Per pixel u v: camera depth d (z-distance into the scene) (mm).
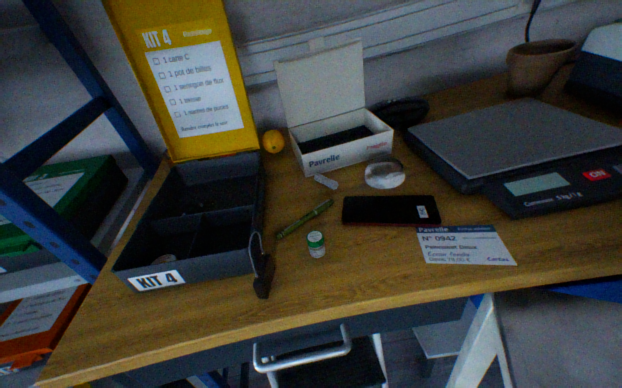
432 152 550
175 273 421
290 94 661
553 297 411
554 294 414
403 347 1153
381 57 821
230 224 525
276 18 730
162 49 565
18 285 571
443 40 820
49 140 542
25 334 817
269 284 408
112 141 879
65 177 703
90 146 882
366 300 374
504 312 403
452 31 763
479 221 447
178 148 647
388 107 709
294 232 493
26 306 892
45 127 836
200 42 560
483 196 487
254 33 744
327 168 620
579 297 407
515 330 385
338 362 938
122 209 723
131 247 459
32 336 809
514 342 375
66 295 896
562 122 532
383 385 991
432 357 948
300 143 720
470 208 471
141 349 381
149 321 410
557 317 392
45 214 485
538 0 734
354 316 426
